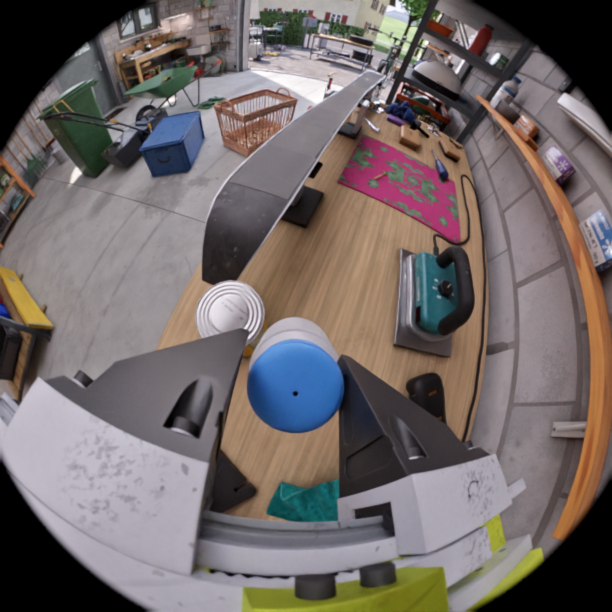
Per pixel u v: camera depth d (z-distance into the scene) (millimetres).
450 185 530
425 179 508
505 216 428
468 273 268
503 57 249
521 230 361
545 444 161
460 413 326
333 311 347
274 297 339
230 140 1477
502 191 447
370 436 58
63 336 892
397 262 397
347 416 77
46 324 794
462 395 338
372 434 57
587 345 151
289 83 2319
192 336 300
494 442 264
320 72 2773
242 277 340
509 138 398
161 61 1800
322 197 417
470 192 554
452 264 351
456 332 375
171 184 1377
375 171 473
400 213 442
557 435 147
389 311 363
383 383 83
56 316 909
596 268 135
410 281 360
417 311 326
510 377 300
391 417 62
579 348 166
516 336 321
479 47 292
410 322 335
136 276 1128
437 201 483
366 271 379
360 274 375
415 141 531
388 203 441
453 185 534
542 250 288
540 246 295
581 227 161
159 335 1060
